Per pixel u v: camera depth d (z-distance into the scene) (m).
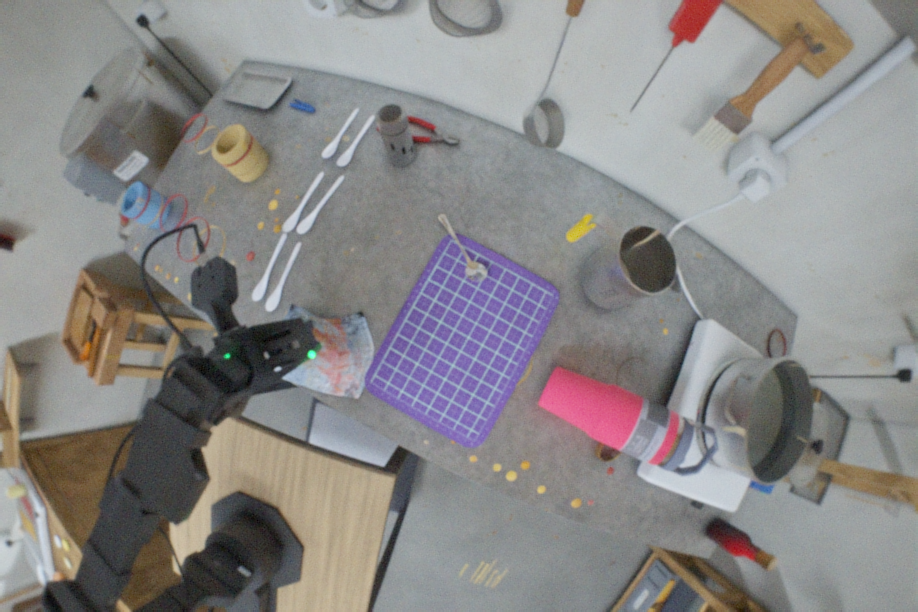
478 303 0.540
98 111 0.411
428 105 0.594
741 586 0.765
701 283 0.540
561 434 0.515
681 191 0.485
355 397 0.524
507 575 1.247
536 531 1.274
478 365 0.529
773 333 0.522
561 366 0.529
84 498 0.680
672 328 0.531
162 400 0.186
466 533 1.281
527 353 0.529
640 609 0.988
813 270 0.390
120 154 0.533
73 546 0.470
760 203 0.378
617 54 0.317
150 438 0.172
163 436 0.178
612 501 0.496
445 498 1.304
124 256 1.018
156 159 0.645
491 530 1.280
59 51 0.311
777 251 0.432
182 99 0.655
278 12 0.442
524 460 0.511
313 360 0.460
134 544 0.137
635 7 0.238
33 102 0.322
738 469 0.353
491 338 0.533
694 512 0.484
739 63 0.218
